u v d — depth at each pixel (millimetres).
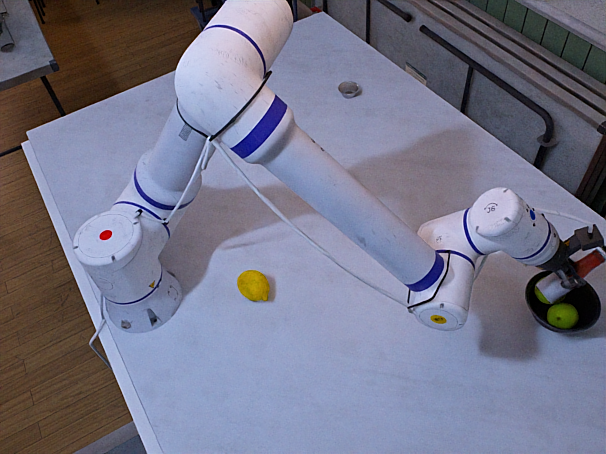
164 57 3484
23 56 2244
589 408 1136
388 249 905
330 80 1944
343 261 1430
